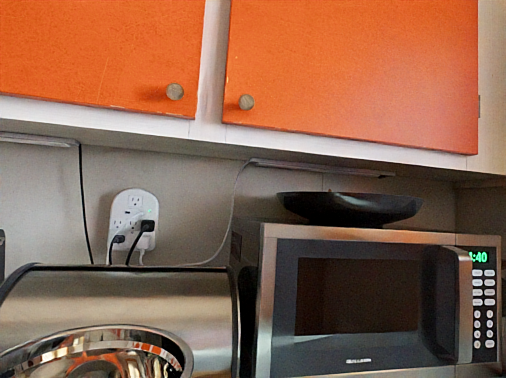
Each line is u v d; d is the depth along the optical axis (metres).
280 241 0.474
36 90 0.426
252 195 0.834
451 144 0.599
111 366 0.411
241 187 0.828
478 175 0.833
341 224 0.615
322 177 0.890
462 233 0.564
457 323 0.499
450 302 0.544
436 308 0.536
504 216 0.846
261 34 0.516
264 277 0.462
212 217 0.803
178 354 0.377
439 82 0.602
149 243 0.724
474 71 0.627
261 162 0.774
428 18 0.607
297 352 0.468
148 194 0.732
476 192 0.933
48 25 0.436
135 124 0.474
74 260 0.717
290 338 0.467
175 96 0.448
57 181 0.720
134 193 0.724
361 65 0.560
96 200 0.737
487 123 0.651
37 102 0.443
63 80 0.436
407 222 0.951
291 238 0.477
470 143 0.611
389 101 0.570
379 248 0.516
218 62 0.514
